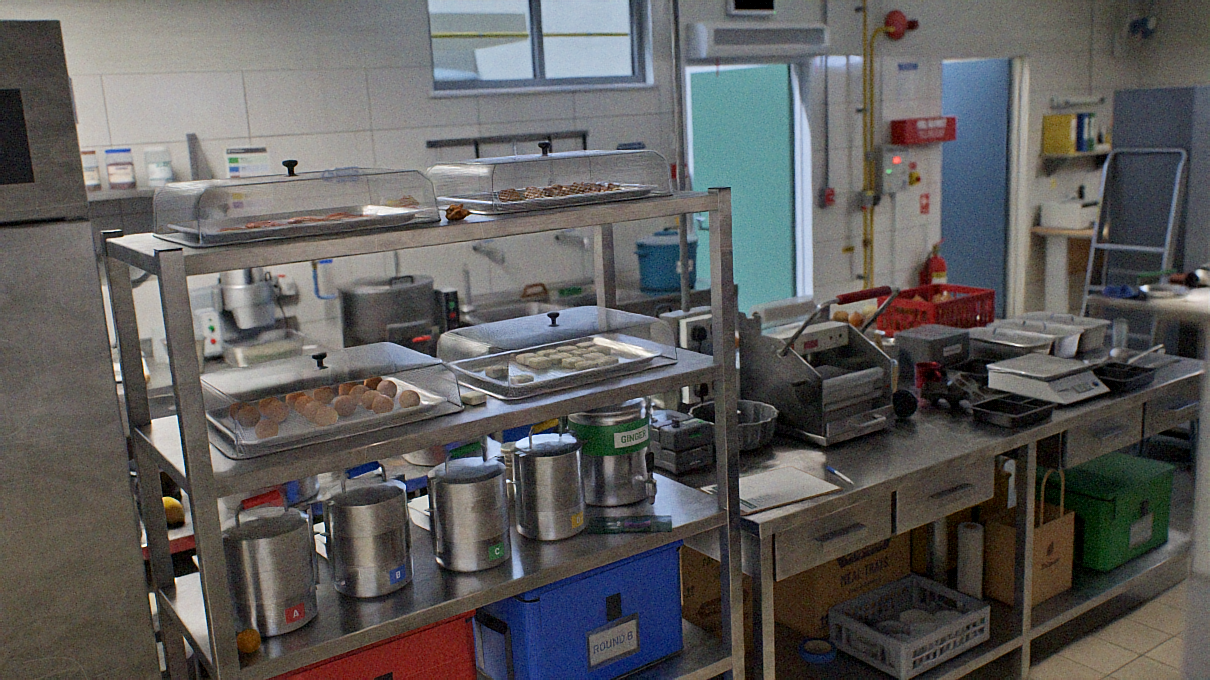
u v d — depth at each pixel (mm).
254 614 1974
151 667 1840
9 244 1626
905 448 3043
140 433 2113
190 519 2790
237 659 1869
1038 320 4152
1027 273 8576
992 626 3359
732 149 7573
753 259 7580
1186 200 5804
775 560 2626
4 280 1629
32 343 1663
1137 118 5950
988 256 8739
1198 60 8650
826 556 2729
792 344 3174
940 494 2943
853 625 3186
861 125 7259
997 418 3195
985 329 4046
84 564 1754
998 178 8541
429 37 5483
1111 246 6023
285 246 1815
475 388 2298
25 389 1667
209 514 1804
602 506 2558
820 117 7030
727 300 2397
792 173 7169
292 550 1981
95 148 4611
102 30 4560
